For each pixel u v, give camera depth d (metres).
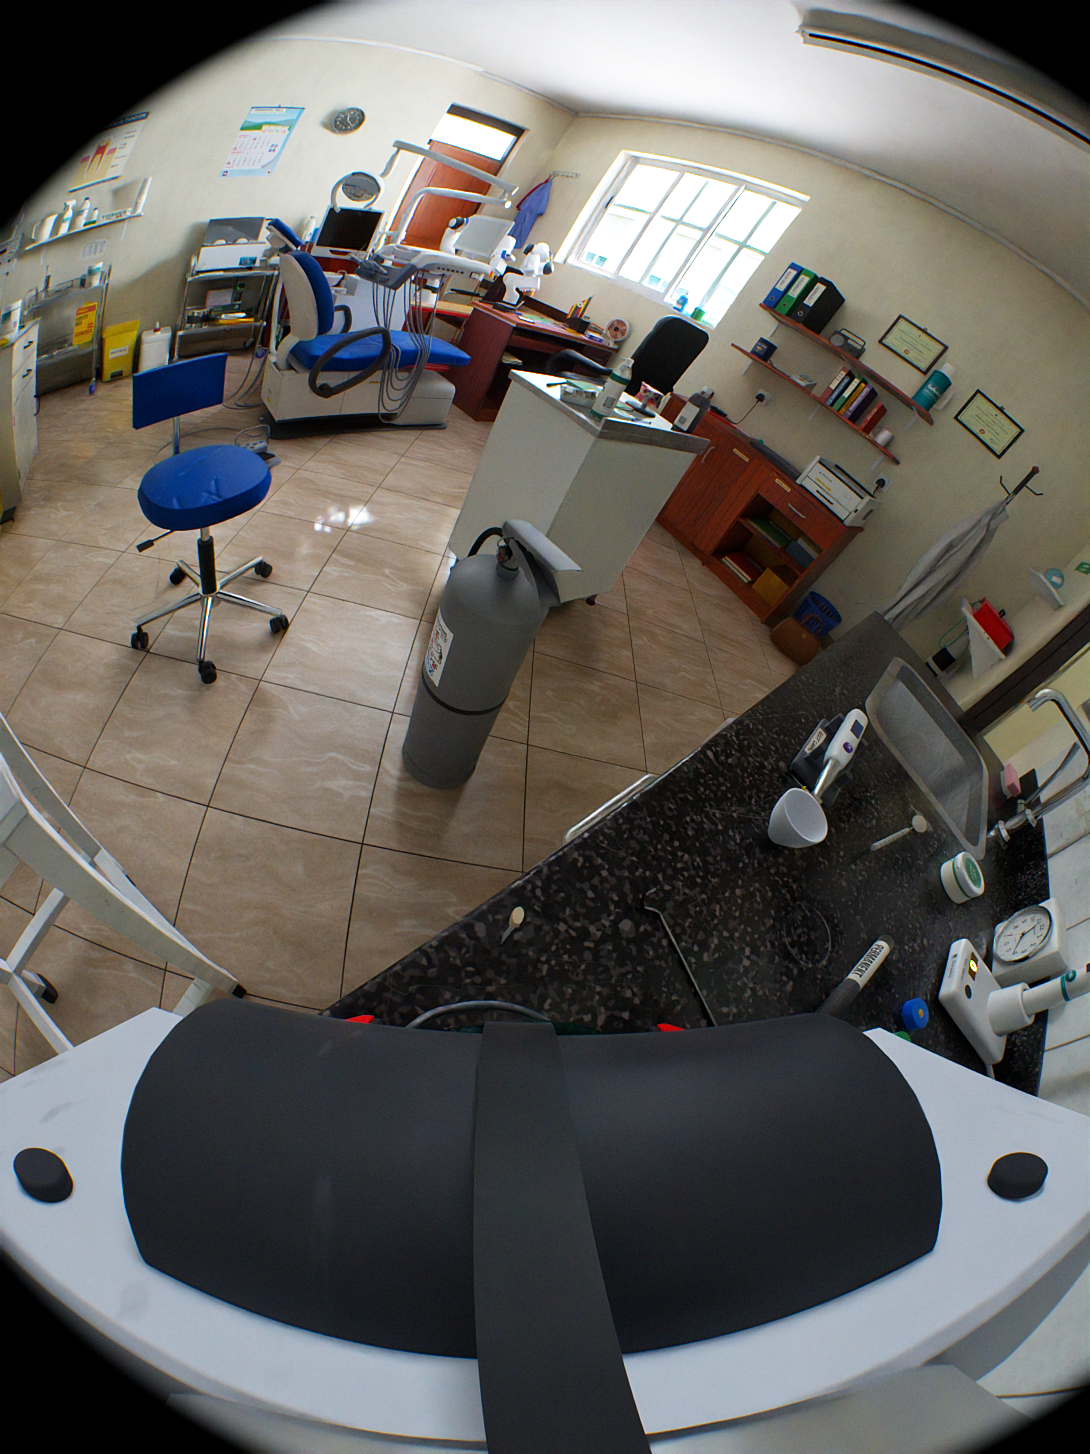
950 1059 0.347
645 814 0.355
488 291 3.058
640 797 0.362
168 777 0.881
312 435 1.878
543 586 0.787
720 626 2.429
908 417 1.995
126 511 1.136
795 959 0.339
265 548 1.390
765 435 2.563
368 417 2.068
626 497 1.470
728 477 2.422
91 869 0.261
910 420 1.992
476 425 2.670
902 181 1.080
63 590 0.872
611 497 1.417
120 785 0.795
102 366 1.342
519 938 0.262
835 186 1.365
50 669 0.768
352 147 1.169
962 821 0.724
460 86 0.977
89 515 1.028
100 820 0.726
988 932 0.497
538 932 0.269
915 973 0.391
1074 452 1.462
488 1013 0.229
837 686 0.635
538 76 0.996
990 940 0.490
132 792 0.807
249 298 1.871
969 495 1.979
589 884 0.302
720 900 0.341
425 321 3.299
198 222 0.985
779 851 0.398
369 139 1.169
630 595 2.204
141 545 0.736
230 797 0.951
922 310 1.603
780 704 0.531
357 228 1.386
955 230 1.153
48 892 0.562
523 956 0.257
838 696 0.619
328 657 1.297
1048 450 1.562
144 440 1.340
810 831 0.395
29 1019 0.384
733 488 2.434
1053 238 0.668
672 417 2.449
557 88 1.188
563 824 1.365
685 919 0.319
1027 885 0.593
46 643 0.781
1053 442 1.521
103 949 0.600
